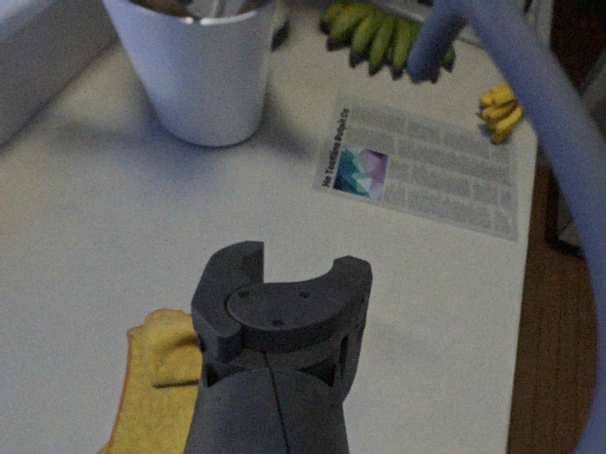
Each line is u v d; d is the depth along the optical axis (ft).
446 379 1.508
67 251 1.417
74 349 1.285
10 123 1.537
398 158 1.952
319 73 2.101
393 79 2.206
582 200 0.175
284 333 0.569
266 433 0.444
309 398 0.514
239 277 0.665
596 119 5.740
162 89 1.478
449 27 0.236
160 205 1.573
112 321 1.347
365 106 2.064
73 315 1.329
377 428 1.377
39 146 1.573
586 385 5.221
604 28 9.555
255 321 0.569
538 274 5.860
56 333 1.294
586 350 5.458
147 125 1.726
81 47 1.733
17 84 1.514
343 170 1.846
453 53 2.280
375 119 2.037
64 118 1.653
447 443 1.405
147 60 1.380
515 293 1.749
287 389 0.509
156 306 1.399
